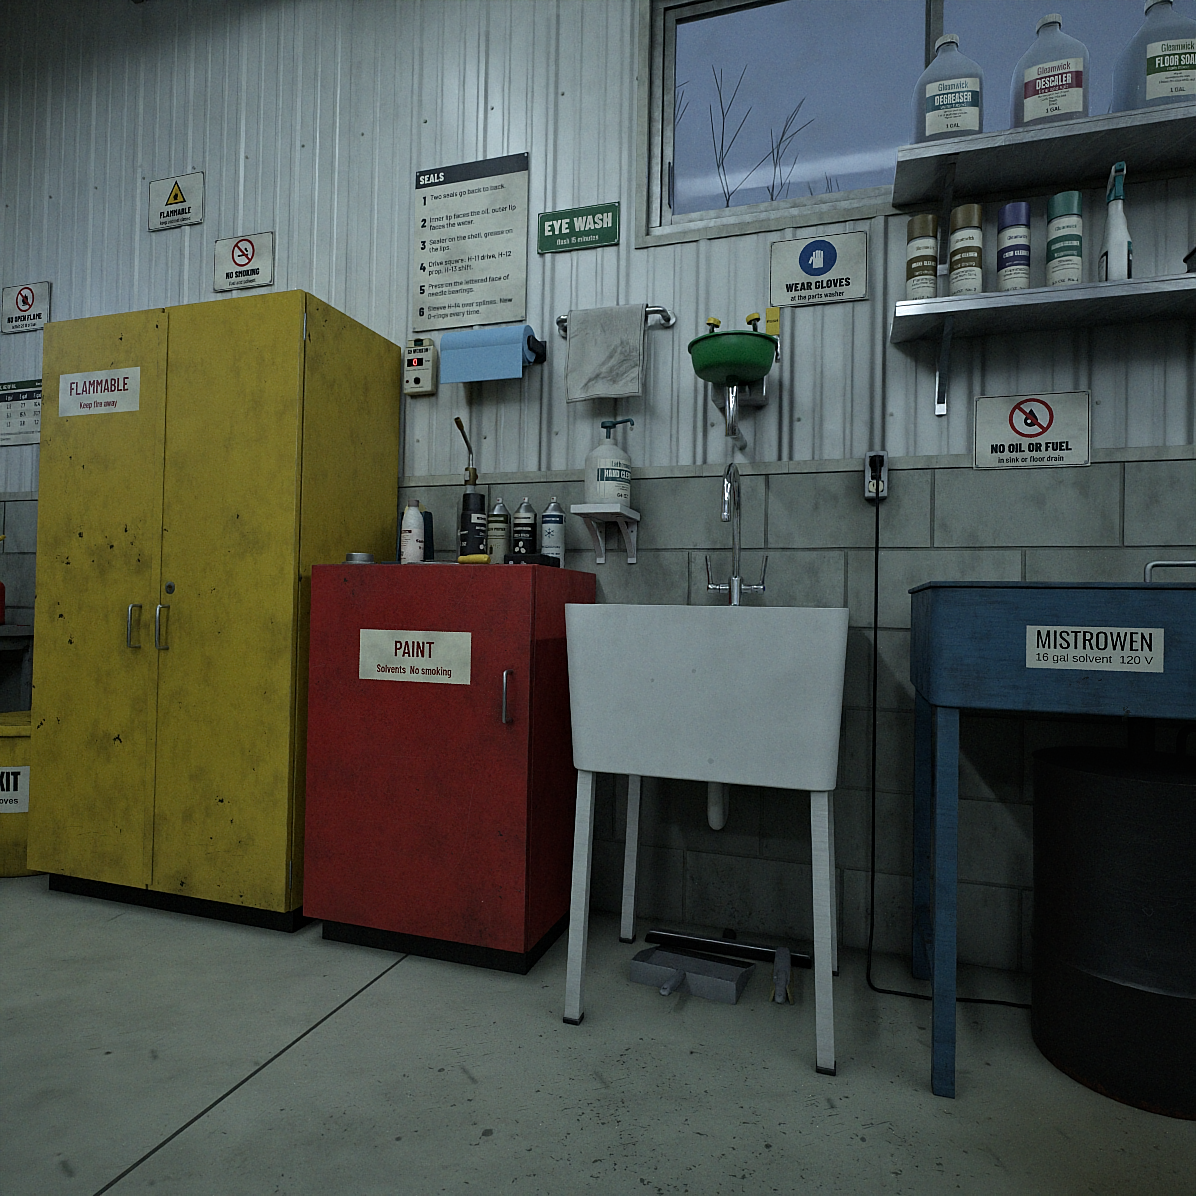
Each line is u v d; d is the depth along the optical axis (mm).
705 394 2109
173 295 2707
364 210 2469
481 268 2323
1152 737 1473
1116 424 1808
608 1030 1557
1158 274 1787
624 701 1533
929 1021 1615
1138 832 1346
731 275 2096
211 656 2017
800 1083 1394
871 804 1952
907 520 1940
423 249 2387
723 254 2106
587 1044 1505
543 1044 1502
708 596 2092
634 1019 1600
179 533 2059
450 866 1788
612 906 2154
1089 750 1608
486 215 2322
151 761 2067
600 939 1985
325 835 1896
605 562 2186
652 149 2194
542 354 2243
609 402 2198
